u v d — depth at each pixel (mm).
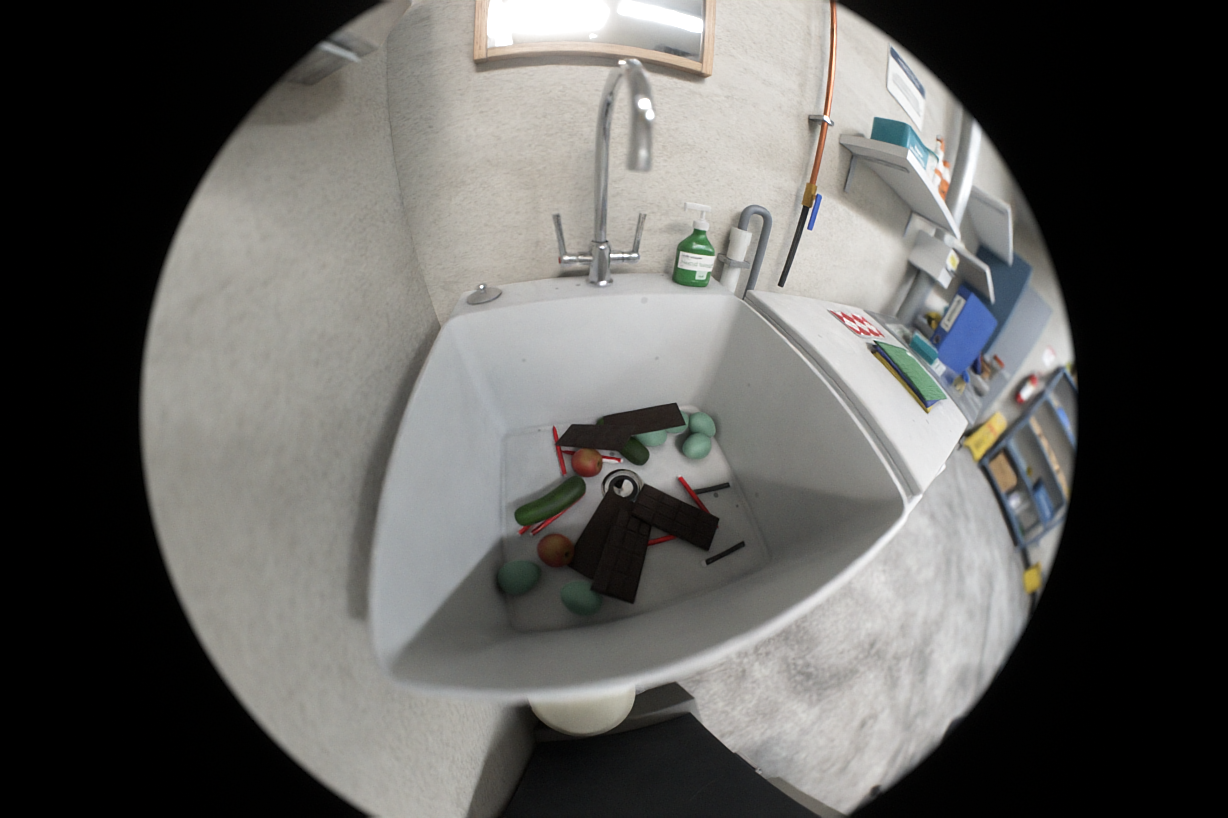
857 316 550
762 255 487
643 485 512
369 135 139
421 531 216
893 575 698
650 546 449
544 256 460
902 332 577
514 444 587
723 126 287
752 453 482
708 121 280
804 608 130
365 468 235
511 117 240
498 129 251
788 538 378
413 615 153
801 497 355
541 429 618
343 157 117
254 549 60
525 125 258
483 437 472
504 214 376
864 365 370
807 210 392
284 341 118
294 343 131
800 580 197
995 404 857
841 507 275
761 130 284
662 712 405
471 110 208
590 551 436
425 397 283
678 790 121
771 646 636
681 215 439
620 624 310
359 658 112
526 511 431
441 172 278
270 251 77
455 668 134
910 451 233
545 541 397
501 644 244
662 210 427
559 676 128
